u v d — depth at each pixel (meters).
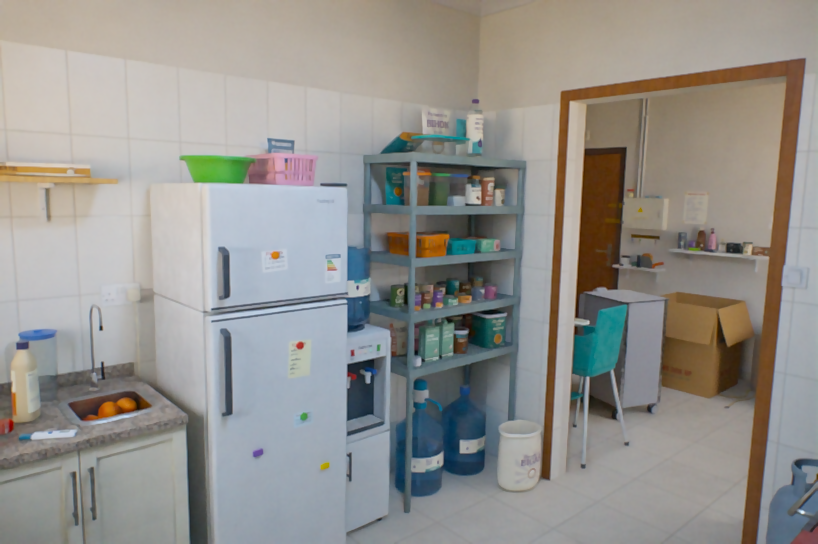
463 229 3.611
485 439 3.453
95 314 2.296
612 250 6.195
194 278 2.063
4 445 1.721
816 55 2.277
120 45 2.251
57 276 2.196
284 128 2.742
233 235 2.010
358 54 2.968
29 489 1.717
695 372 4.863
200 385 2.092
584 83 3.028
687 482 3.378
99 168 2.249
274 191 2.093
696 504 3.138
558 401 3.335
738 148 5.214
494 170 3.514
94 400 2.129
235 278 2.032
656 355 4.366
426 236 2.916
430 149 3.185
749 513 2.573
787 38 2.345
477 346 3.408
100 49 2.208
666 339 5.027
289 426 2.242
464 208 3.022
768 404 2.486
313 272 2.238
